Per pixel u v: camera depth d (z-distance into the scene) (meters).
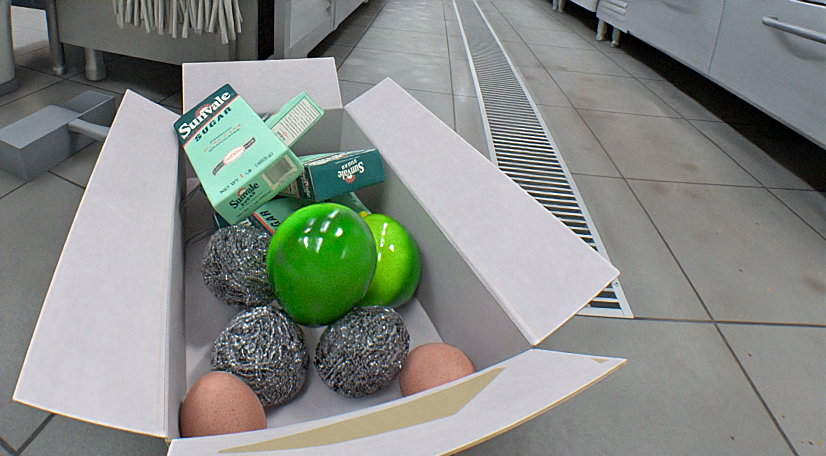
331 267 0.258
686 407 0.183
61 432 0.204
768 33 0.460
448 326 0.296
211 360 0.257
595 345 0.264
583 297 0.203
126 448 0.202
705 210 0.405
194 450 0.137
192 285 0.374
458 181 0.360
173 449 0.137
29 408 0.216
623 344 0.256
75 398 0.147
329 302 0.255
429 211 0.349
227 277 0.301
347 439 0.137
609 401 0.209
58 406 0.138
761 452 0.133
